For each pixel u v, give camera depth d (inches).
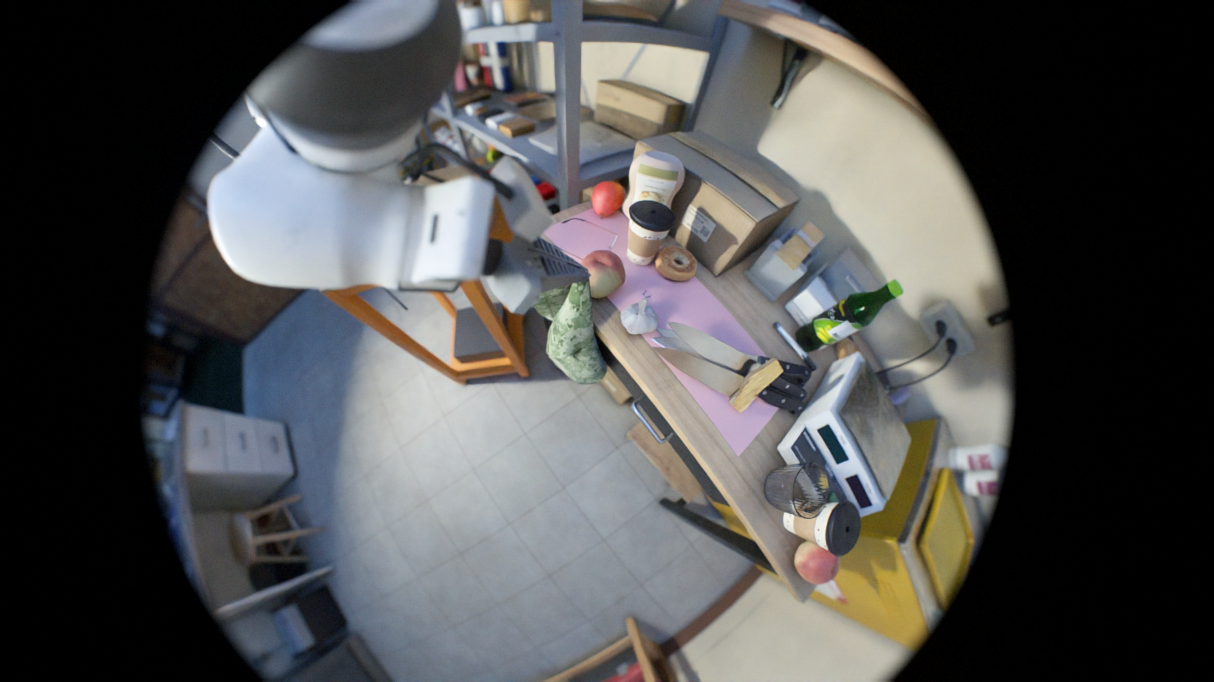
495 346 41.79
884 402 11.16
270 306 52.18
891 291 7.99
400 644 31.55
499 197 6.46
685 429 14.38
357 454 44.55
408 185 5.04
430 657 31.26
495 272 8.38
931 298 9.39
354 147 2.66
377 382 49.74
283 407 46.95
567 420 47.98
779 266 14.84
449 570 38.39
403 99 2.19
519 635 34.60
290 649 18.15
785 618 22.89
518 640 34.20
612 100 20.07
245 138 19.45
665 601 37.01
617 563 39.77
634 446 46.56
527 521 42.14
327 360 51.37
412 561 38.38
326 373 50.24
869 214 11.05
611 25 7.67
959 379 8.82
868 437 10.46
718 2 7.19
